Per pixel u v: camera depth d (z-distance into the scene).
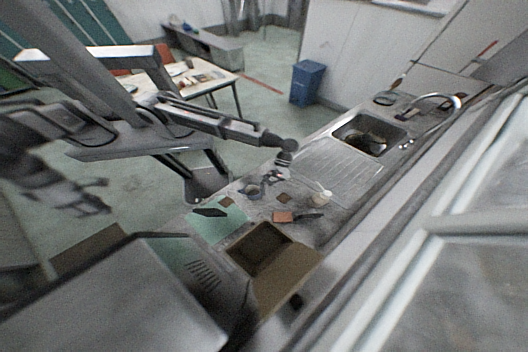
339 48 1.870
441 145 0.753
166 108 0.536
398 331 1.174
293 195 0.774
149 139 0.678
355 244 0.492
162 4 2.943
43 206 1.584
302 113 2.462
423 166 0.674
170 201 1.650
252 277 0.472
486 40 0.931
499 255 1.469
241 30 4.122
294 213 0.727
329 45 1.909
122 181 1.755
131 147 0.661
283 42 3.853
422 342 1.147
